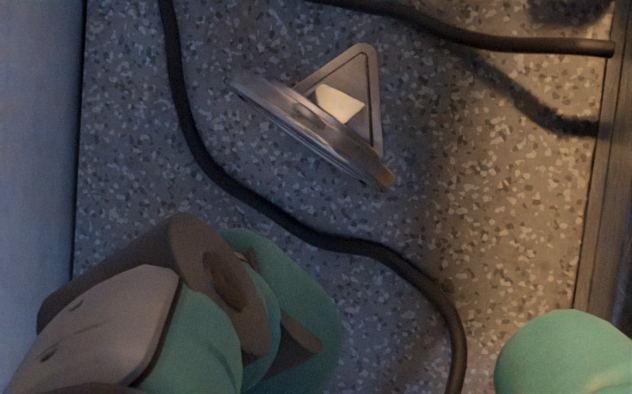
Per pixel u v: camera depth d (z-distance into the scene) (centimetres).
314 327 14.1
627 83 26.3
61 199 40.5
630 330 23.4
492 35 33.5
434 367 37.2
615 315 23.5
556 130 34.8
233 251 12.6
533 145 35.0
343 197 37.1
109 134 39.3
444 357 37.0
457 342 34.7
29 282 38.6
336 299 37.8
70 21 39.3
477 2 34.8
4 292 36.6
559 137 34.8
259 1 36.9
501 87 35.0
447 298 35.8
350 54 36.2
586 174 34.7
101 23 38.7
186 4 37.7
